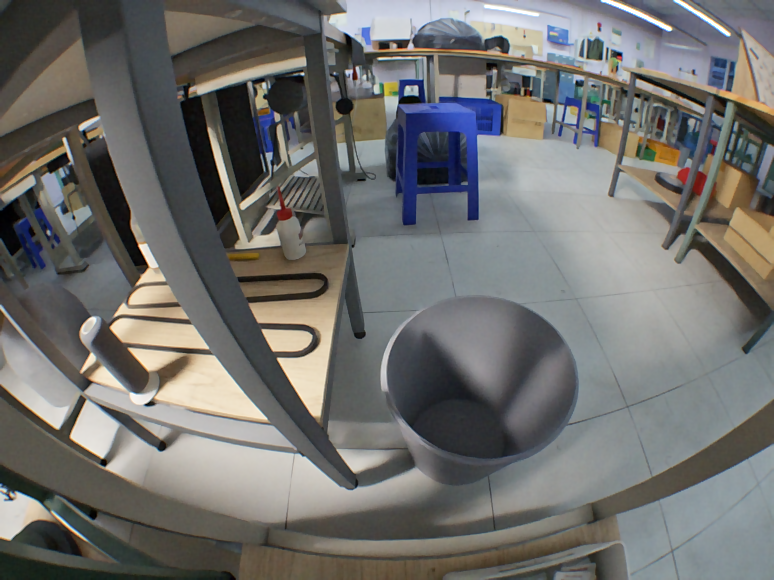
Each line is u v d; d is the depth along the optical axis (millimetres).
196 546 336
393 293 919
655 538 267
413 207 1178
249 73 504
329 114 438
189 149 116
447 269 993
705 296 762
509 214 1266
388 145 1518
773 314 405
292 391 247
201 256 133
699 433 405
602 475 426
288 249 551
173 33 215
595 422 529
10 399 210
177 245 120
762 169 2266
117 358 272
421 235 1158
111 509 89
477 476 370
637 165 2037
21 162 374
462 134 1415
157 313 463
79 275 1141
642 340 678
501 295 884
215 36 313
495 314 474
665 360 605
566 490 424
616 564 149
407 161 1067
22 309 210
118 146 85
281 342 413
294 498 461
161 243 119
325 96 418
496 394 563
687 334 652
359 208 1361
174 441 527
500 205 1333
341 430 590
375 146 2165
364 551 266
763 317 595
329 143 471
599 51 2980
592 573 167
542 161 1868
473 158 1075
